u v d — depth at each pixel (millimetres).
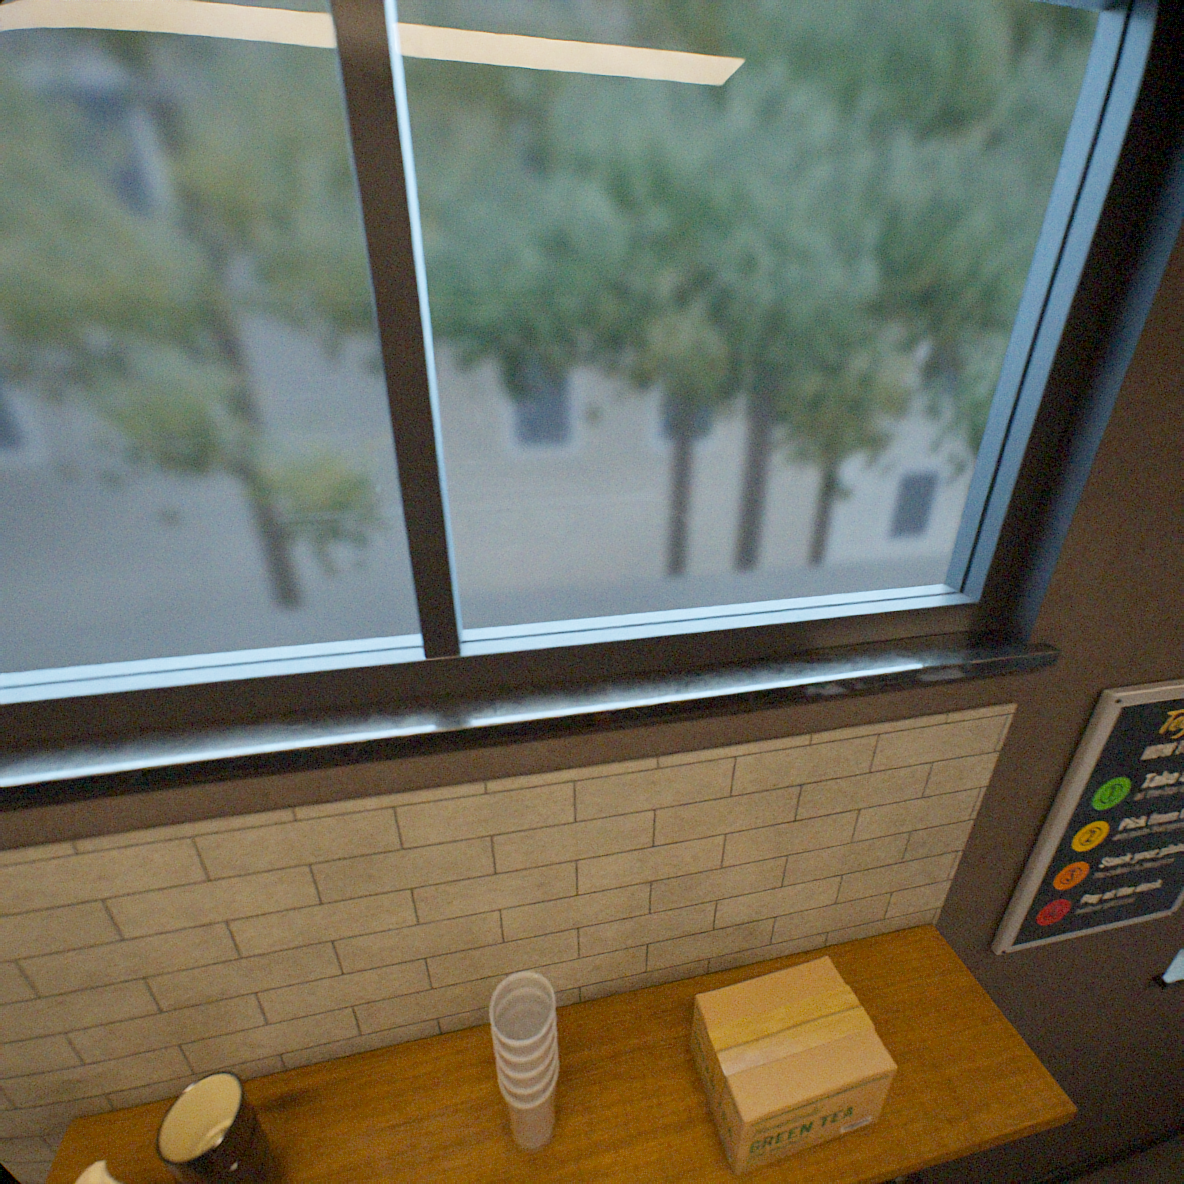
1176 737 824
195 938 612
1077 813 852
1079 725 797
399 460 509
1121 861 936
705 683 628
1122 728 789
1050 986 1113
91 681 553
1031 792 838
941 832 820
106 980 610
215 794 554
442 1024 760
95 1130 673
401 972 702
